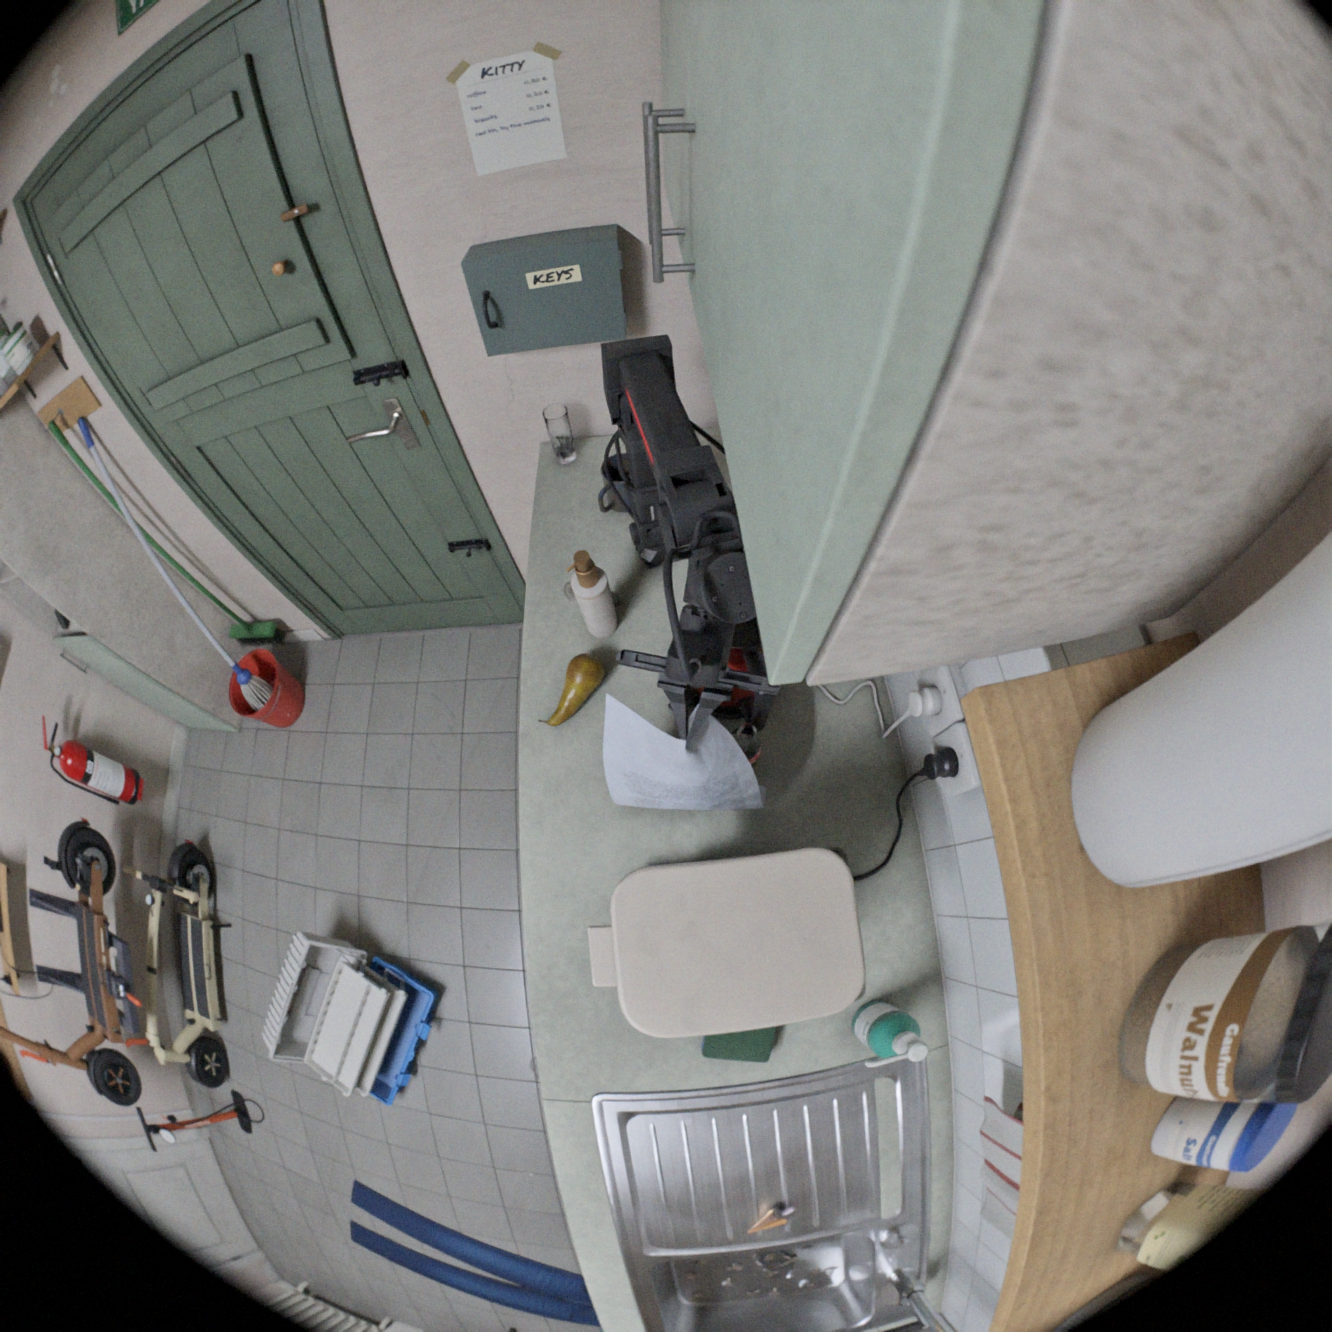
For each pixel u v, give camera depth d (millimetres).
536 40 460
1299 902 109
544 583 953
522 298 784
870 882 670
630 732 606
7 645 622
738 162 190
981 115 54
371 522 1344
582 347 974
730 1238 322
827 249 115
